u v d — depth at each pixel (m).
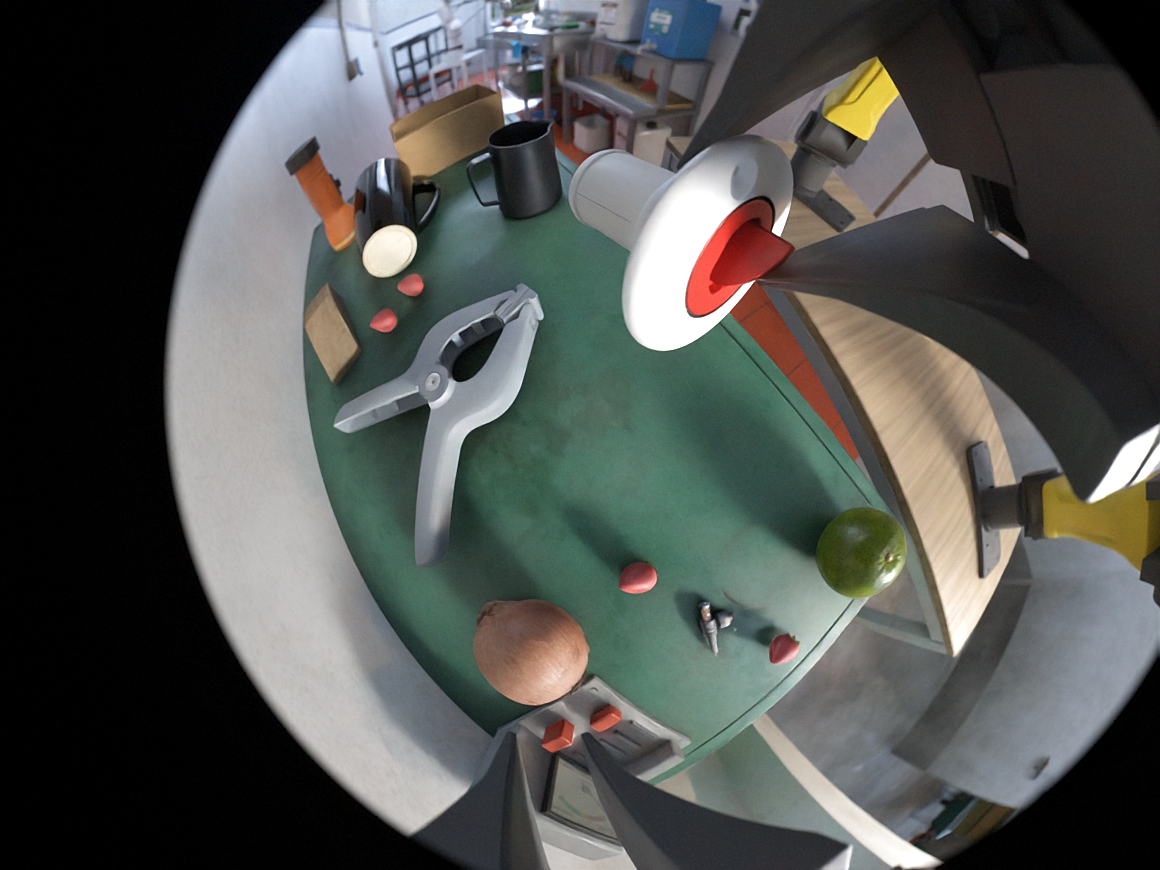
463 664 0.124
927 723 0.729
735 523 0.220
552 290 0.248
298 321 0.142
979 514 0.274
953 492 0.281
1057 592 0.688
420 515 0.131
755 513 0.226
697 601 0.193
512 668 0.093
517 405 0.210
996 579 0.258
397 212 0.168
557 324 0.239
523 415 0.208
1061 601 0.607
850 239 0.086
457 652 0.127
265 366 0.077
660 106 1.105
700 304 0.109
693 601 0.192
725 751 0.302
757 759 0.254
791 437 0.256
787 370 1.367
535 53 2.275
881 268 0.065
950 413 0.321
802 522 0.232
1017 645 0.692
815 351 0.319
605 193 0.100
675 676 0.166
